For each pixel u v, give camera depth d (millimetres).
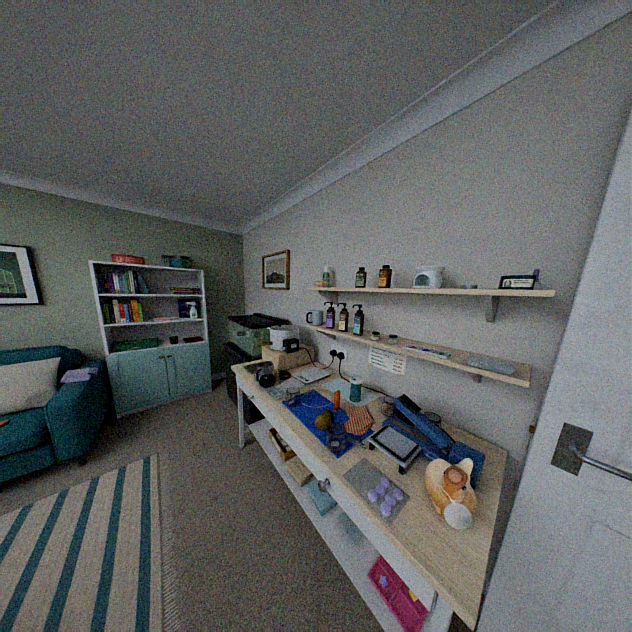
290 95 689
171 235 1862
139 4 479
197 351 1909
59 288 1481
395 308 907
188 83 661
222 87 670
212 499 1023
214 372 2345
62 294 1495
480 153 632
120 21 511
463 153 665
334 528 797
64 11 496
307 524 928
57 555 792
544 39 499
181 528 896
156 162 1090
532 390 592
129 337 1769
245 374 1133
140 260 1576
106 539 847
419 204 786
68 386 1187
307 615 668
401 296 880
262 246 1914
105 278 1473
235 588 722
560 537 474
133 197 1537
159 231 1800
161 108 757
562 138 507
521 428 619
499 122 592
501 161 597
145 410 1731
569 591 475
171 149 982
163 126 842
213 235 2092
